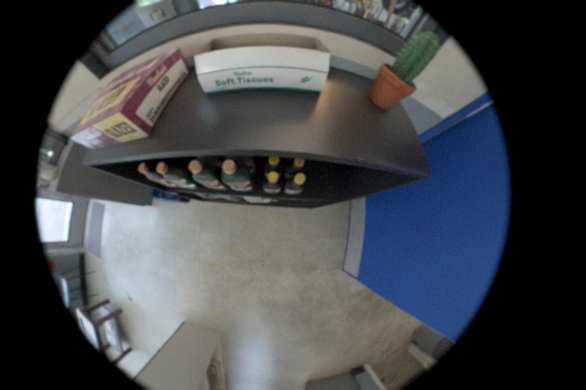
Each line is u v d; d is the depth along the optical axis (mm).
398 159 156
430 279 243
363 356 628
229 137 153
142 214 986
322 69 135
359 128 166
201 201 963
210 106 169
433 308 178
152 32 116
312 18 138
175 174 389
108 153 150
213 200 962
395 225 521
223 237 981
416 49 64
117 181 612
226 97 174
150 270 852
